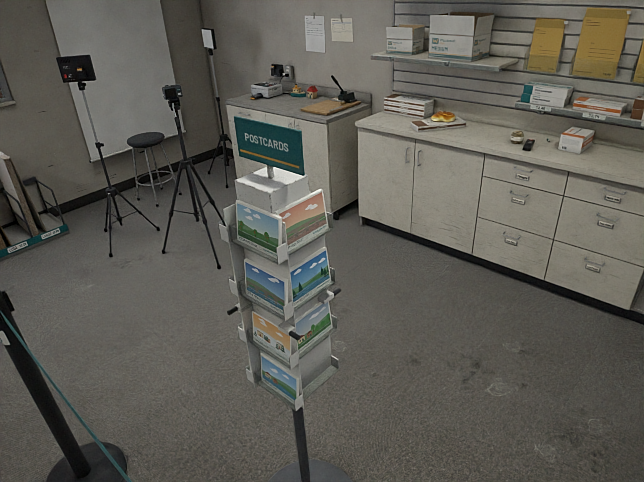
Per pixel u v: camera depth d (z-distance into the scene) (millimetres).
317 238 1184
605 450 1903
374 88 3600
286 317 1125
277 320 1211
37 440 2101
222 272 3254
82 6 3739
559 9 2507
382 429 2076
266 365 1348
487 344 2501
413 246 3415
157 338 2688
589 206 2435
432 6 2996
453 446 1978
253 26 4213
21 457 2023
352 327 2685
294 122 3584
